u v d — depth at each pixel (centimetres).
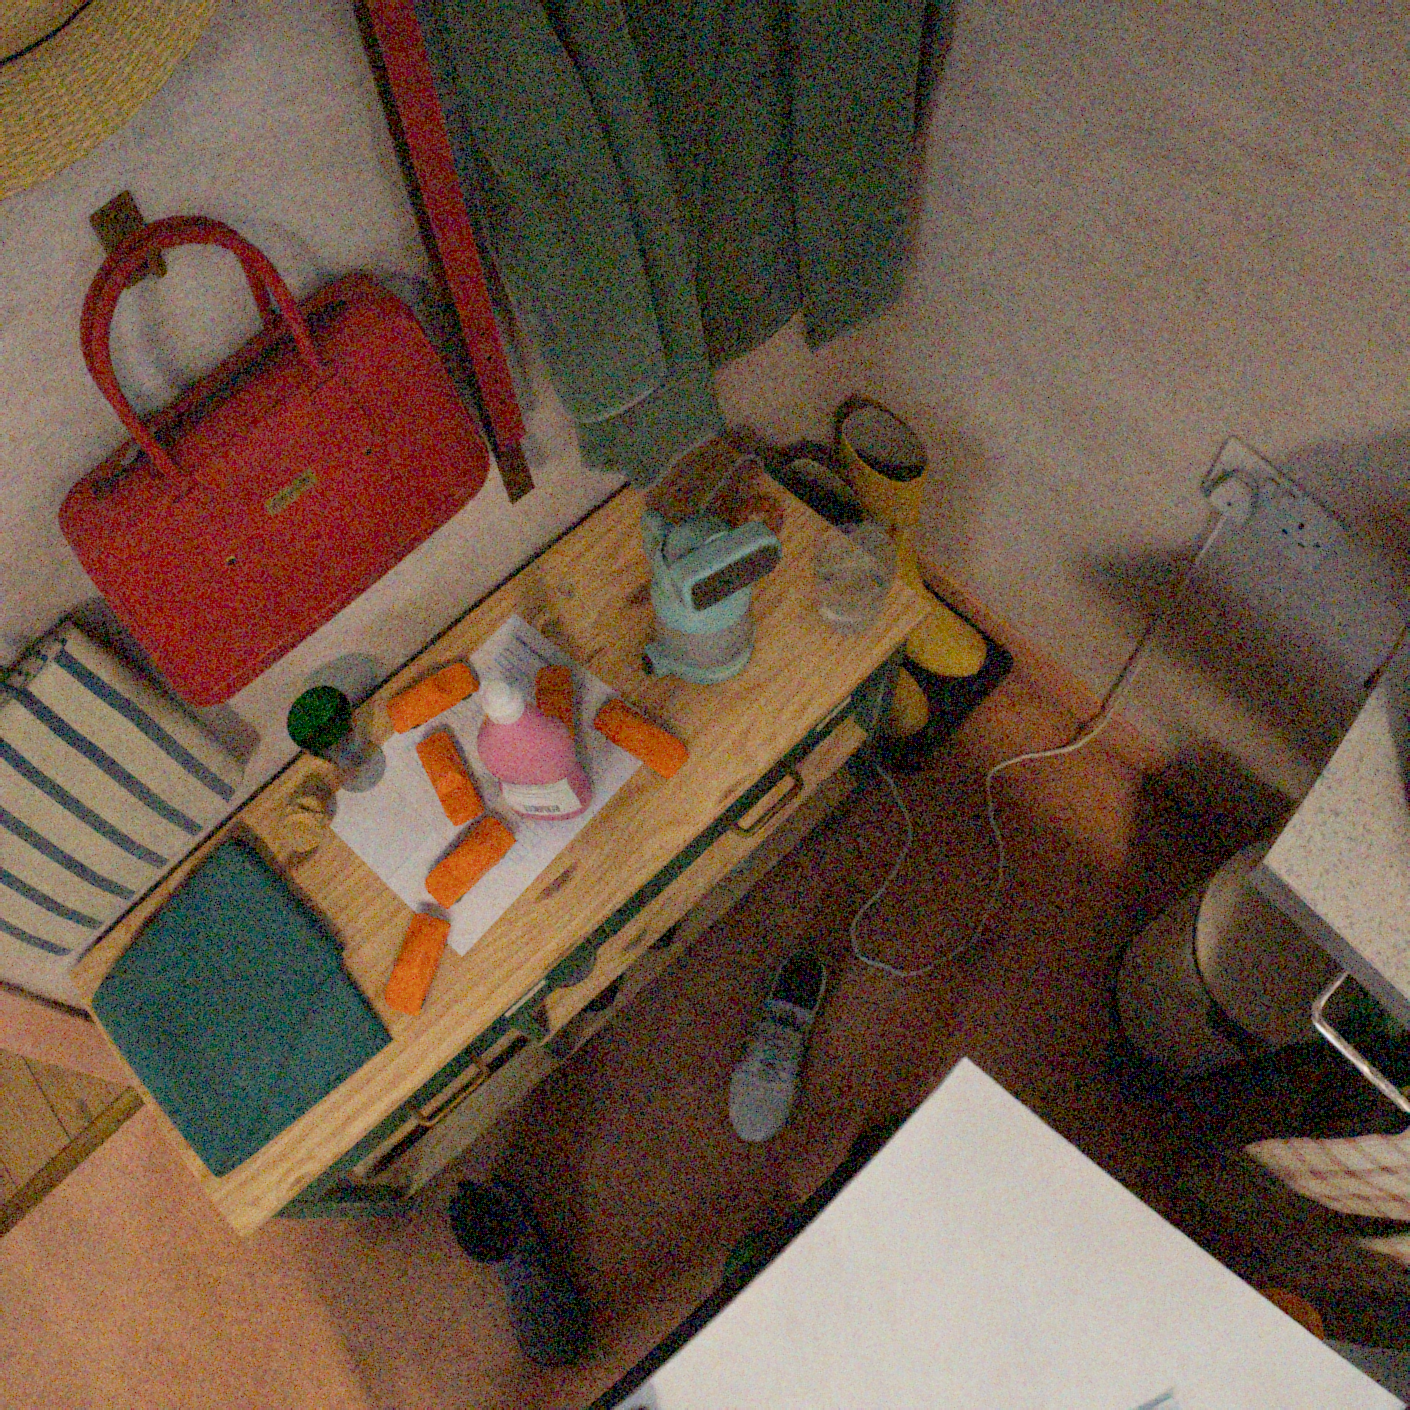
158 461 60.2
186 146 54.9
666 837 100.5
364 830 101.5
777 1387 59.3
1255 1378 56.7
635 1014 141.5
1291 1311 69.6
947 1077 68.5
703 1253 126.7
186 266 61.3
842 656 108.2
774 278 105.7
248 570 69.5
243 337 69.3
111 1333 118.5
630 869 99.2
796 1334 61.0
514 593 112.7
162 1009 91.1
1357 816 64.3
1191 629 125.3
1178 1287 60.6
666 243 82.0
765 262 102.1
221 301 65.6
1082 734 157.2
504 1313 123.1
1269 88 68.4
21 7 30.5
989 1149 66.1
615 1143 133.7
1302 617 107.9
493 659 109.3
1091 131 86.1
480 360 79.6
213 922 95.2
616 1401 100.5
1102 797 152.7
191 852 103.9
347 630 101.5
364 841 101.0
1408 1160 60.8
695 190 88.1
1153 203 86.9
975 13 84.9
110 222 54.0
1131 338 101.5
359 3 52.3
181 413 64.2
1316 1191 76.9
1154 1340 59.0
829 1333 61.0
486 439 98.5
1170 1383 57.3
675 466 119.3
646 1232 128.2
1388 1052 132.0
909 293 123.5
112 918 99.4
